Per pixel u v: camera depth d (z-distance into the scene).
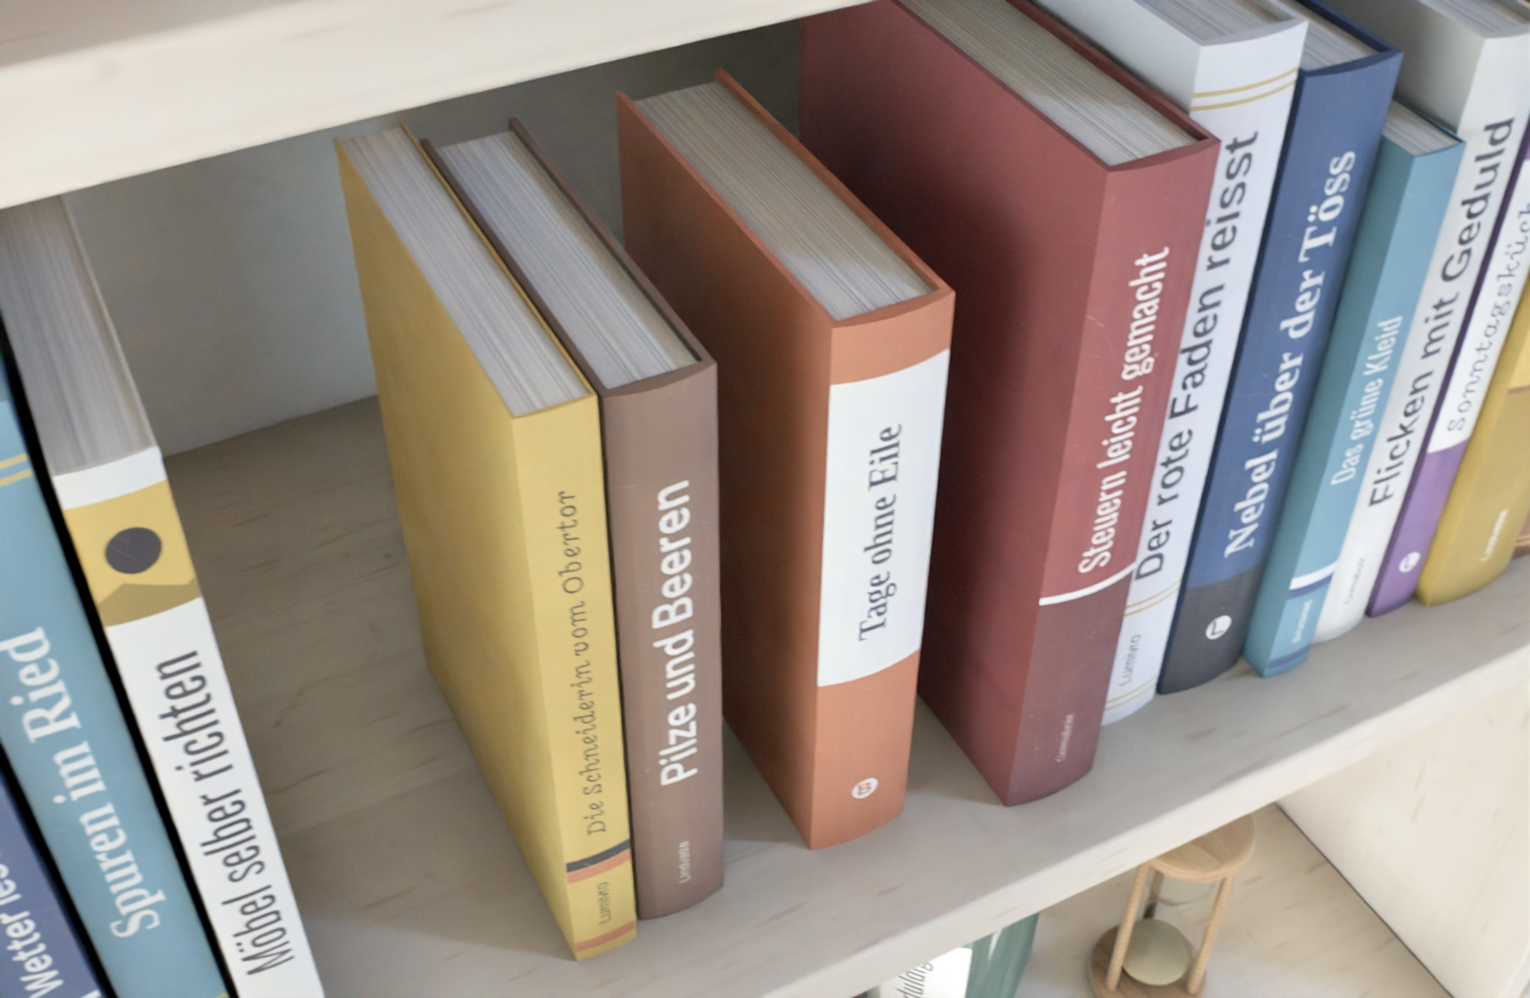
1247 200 0.411
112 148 0.231
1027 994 0.812
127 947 0.372
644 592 0.392
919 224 0.446
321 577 0.577
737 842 0.497
